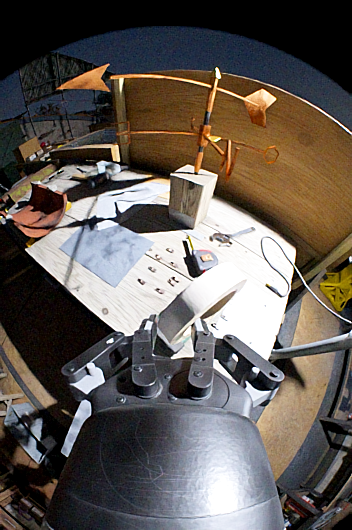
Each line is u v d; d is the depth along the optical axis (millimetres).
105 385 73
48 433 783
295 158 284
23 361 1044
